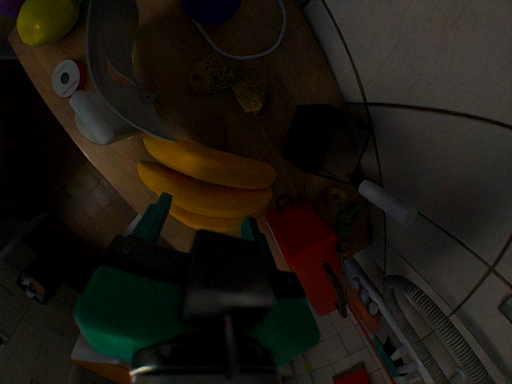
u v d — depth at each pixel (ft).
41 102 2.222
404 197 0.711
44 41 0.331
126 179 0.804
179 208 0.693
